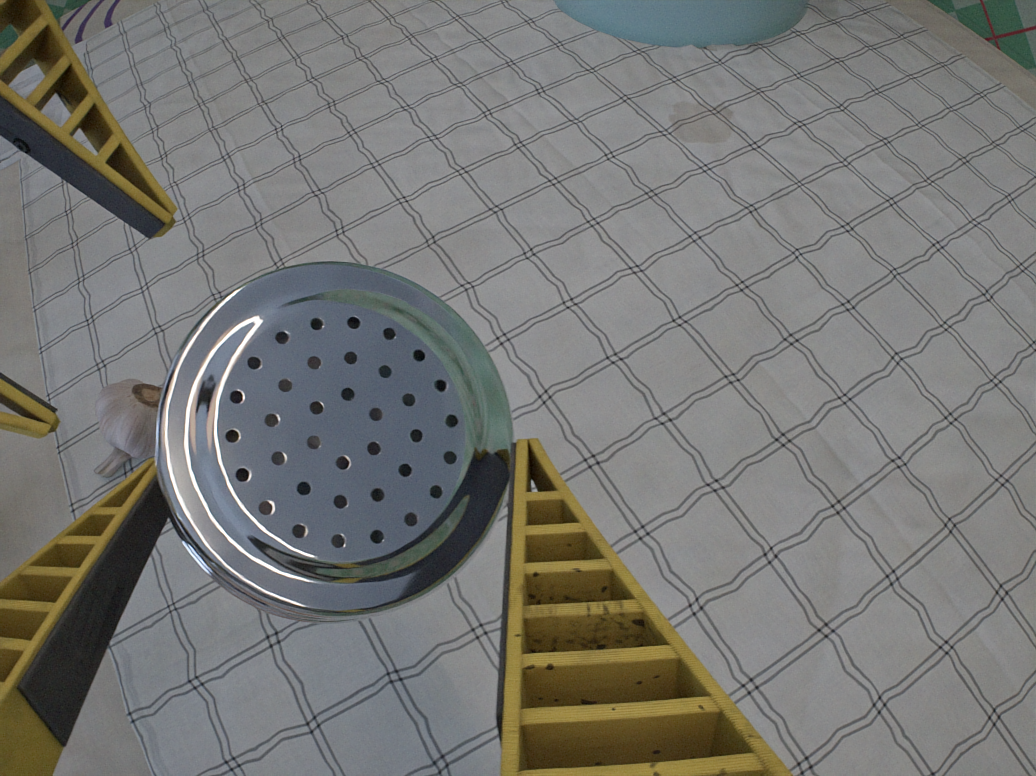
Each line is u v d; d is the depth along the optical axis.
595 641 0.103
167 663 0.374
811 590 0.362
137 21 0.733
